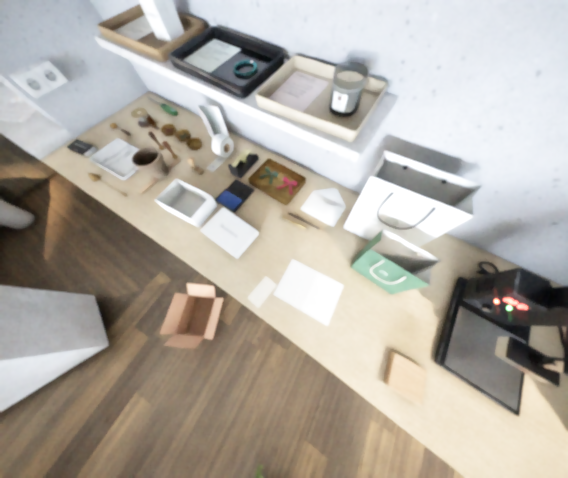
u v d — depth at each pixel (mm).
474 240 711
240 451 1196
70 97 927
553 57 341
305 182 851
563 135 403
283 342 1415
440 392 554
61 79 856
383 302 649
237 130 971
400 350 594
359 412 1255
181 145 970
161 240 759
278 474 1156
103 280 1634
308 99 487
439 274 684
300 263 707
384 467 1160
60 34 826
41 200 1976
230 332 1450
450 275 682
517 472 493
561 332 606
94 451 1217
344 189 842
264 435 1221
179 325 1347
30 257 1733
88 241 1783
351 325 622
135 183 876
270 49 548
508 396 526
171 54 541
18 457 1217
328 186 851
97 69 954
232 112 887
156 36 616
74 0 815
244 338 1431
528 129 422
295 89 504
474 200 596
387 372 563
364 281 678
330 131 430
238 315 1496
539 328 615
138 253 1725
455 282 672
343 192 836
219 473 1163
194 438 1225
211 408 1278
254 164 912
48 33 802
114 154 936
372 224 652
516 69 370
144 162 840
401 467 1160
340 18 444
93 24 883
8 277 1665
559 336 606
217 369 1360
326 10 447
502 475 491
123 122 1043
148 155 841
